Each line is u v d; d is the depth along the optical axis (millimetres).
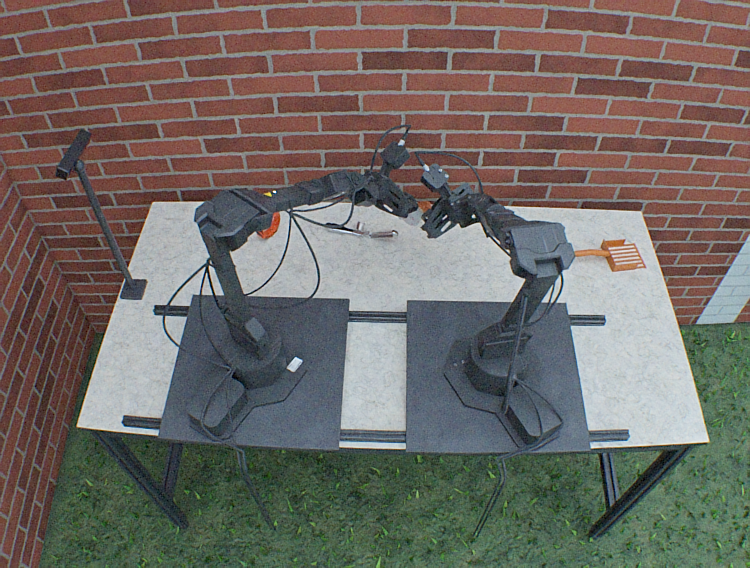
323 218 1646
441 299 1466
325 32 1392
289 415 1245
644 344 1369
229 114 1569
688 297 2188
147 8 1320
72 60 1414
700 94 1494
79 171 1174
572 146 1651
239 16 1352
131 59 1426
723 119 1553
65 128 1579
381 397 1300
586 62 1442
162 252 1576
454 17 1360
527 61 1447
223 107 1551
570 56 1431
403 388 1313
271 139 1636
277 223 1610
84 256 1994
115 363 1356
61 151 1641
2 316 1664
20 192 1757
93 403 1287
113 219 1860
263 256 1562
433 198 1807
